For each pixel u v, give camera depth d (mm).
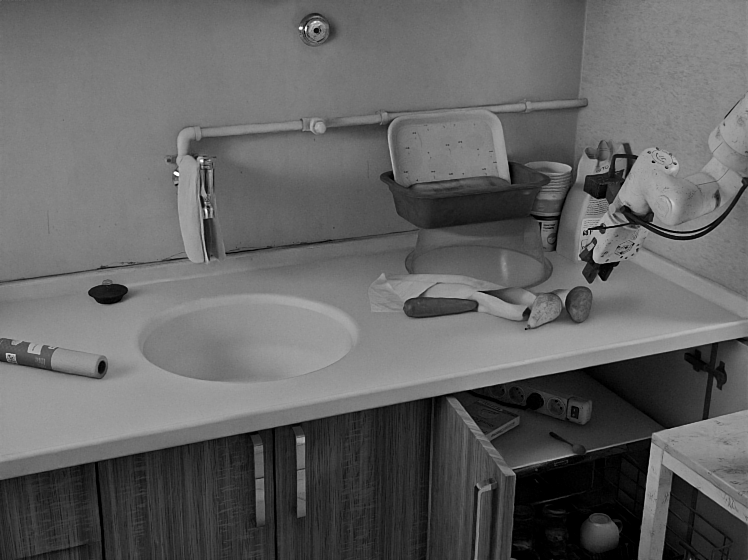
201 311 2213
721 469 1657
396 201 2377
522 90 2554
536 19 2506
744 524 2198
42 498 1702
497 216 2359
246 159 2329
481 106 2487
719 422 1803
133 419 1720
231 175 2327
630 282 2343
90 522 1750
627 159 2481
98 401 1779
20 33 2059
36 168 2154
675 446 1724
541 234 2512
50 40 2085
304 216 2430
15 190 2152
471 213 2325
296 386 1840
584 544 2358
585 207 2430
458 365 1927
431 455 2031
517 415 2348
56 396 1794
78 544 1755
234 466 1838
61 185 2185
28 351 1879
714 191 1850
